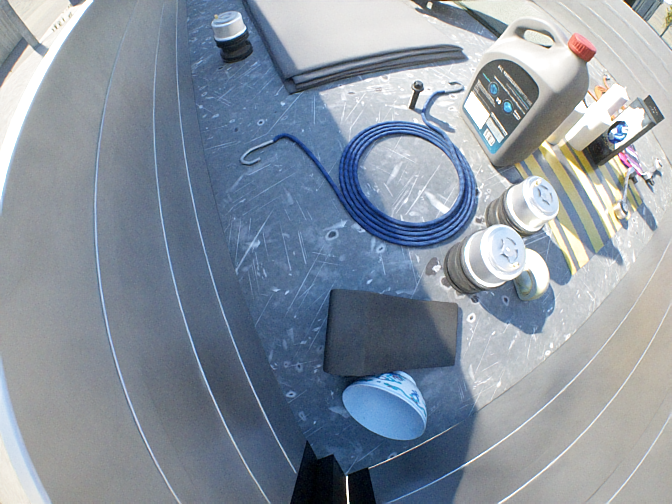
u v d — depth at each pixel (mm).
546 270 354
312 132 477
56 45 83
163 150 264
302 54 505
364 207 430
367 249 418
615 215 454
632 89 594
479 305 397
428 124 474
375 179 452
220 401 183
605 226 443
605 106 512
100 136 138
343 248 418
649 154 543
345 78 521
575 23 676
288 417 319
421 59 532
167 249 208
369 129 474
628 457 90
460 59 563
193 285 238
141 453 82
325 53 506
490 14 655
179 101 370
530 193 323
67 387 62
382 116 491
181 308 195
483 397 356
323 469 292
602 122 384
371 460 329
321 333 383
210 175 450
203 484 108
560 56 229
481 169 466
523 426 244
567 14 681
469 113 458
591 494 89
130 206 168
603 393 189
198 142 437
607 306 363
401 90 515
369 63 509
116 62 166
